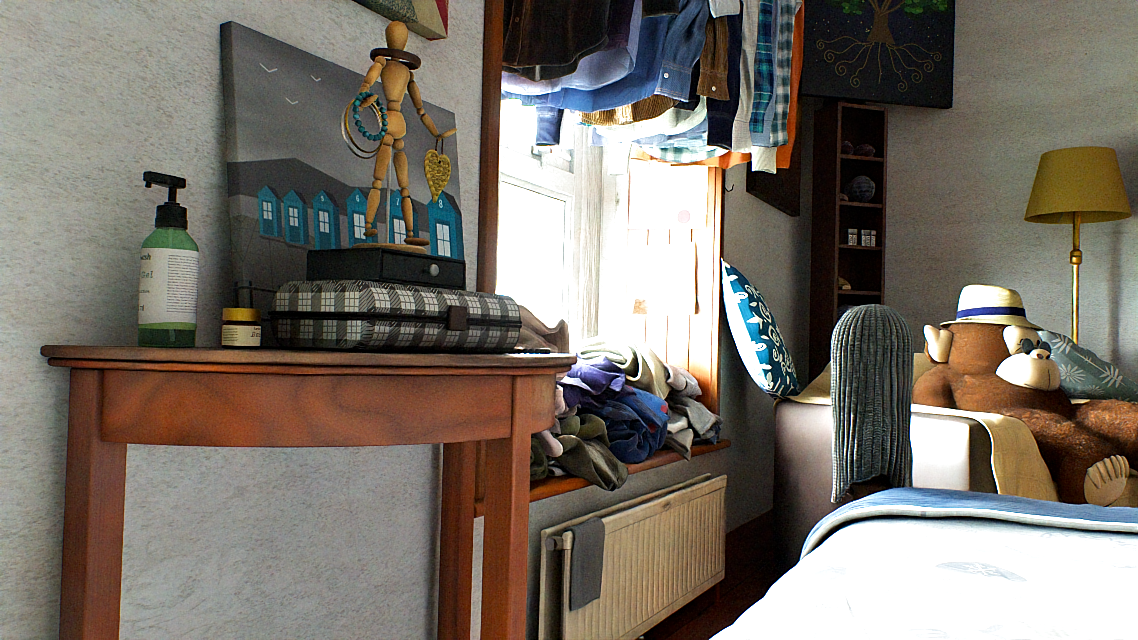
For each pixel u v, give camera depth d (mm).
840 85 3676
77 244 995
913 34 3748
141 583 1071
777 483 2897
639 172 3011
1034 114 3678
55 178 972
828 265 3656
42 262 961
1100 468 2154
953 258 3795
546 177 2745
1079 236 3426
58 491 980
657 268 2972
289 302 1067
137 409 937
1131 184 3519
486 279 1682
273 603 1254
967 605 724
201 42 1136
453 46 1615
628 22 1831
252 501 1219
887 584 791
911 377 1320
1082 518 1069
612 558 1976
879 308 1328
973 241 3763
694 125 2351
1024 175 3686
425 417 1005
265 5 1228
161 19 1085
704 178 2909
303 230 1228
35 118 953
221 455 1172
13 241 934
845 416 1320
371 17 1419
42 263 961
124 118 1043
